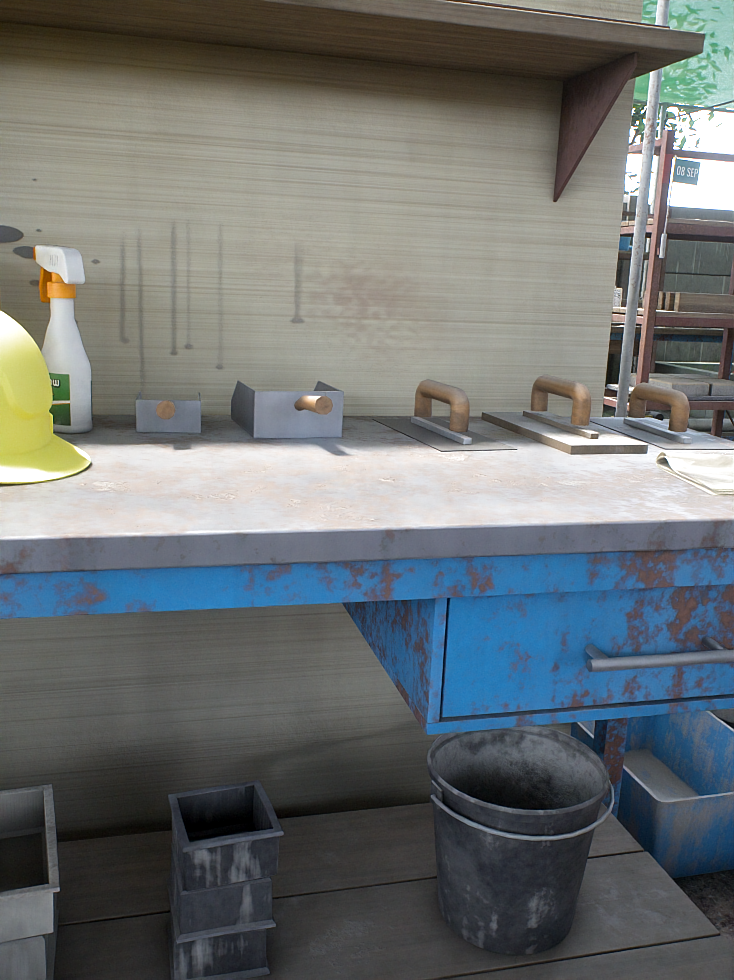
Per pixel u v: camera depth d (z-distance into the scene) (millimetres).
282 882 1335
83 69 1242
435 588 817
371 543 779
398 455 1096
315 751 1562
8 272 1275
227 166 1316
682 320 4166
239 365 1383
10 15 1169
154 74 1265
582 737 1902
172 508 809
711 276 8741
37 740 1436
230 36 1225
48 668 1415
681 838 1672
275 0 1061
